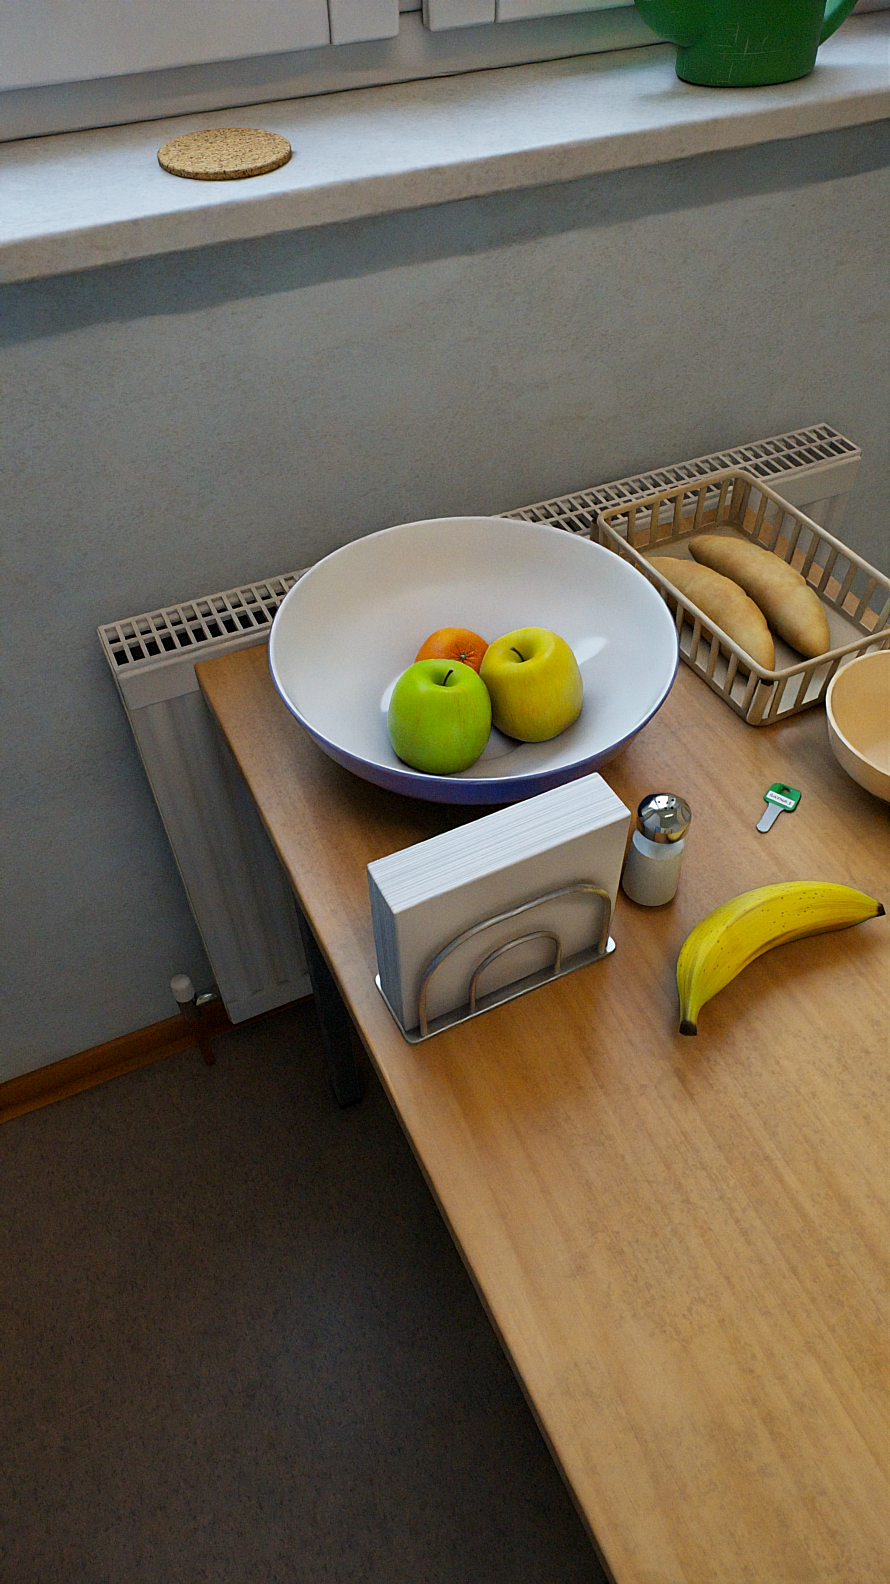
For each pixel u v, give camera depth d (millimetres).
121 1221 1300
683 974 625
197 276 794
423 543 836
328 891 707
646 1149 584
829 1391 503
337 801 761
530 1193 569
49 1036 1351
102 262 723
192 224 731
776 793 757
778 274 1026
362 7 841
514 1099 605
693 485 927
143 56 801
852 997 647
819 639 827
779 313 1059
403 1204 1309
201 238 740
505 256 890
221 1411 1160
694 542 922
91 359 802
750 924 642
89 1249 1278
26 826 1093
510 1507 1097
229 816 1068
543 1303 531
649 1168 577
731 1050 624
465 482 1034
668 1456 486
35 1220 1302
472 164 786
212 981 1423
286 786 771
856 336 1126
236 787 1051
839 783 766
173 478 898
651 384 1051
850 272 1062
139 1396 1171
